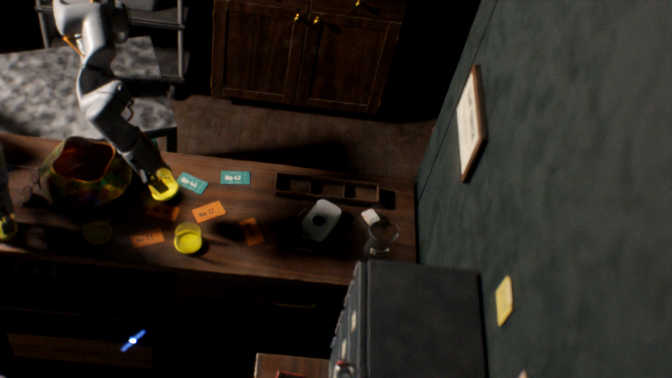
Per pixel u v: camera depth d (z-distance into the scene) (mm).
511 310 1574
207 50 4157
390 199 2585
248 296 2457
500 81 1824
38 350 2912
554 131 1451
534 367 1418
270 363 2235
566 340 1293
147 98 2893
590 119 1297
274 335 3160
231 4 3400
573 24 1417
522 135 1627
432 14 4578
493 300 1694
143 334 3078
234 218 2457
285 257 2400
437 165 2372
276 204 2510
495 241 1727
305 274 2375
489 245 1767
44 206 2388
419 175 2619
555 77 1477
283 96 3835
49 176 2300
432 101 4166
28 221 2350
